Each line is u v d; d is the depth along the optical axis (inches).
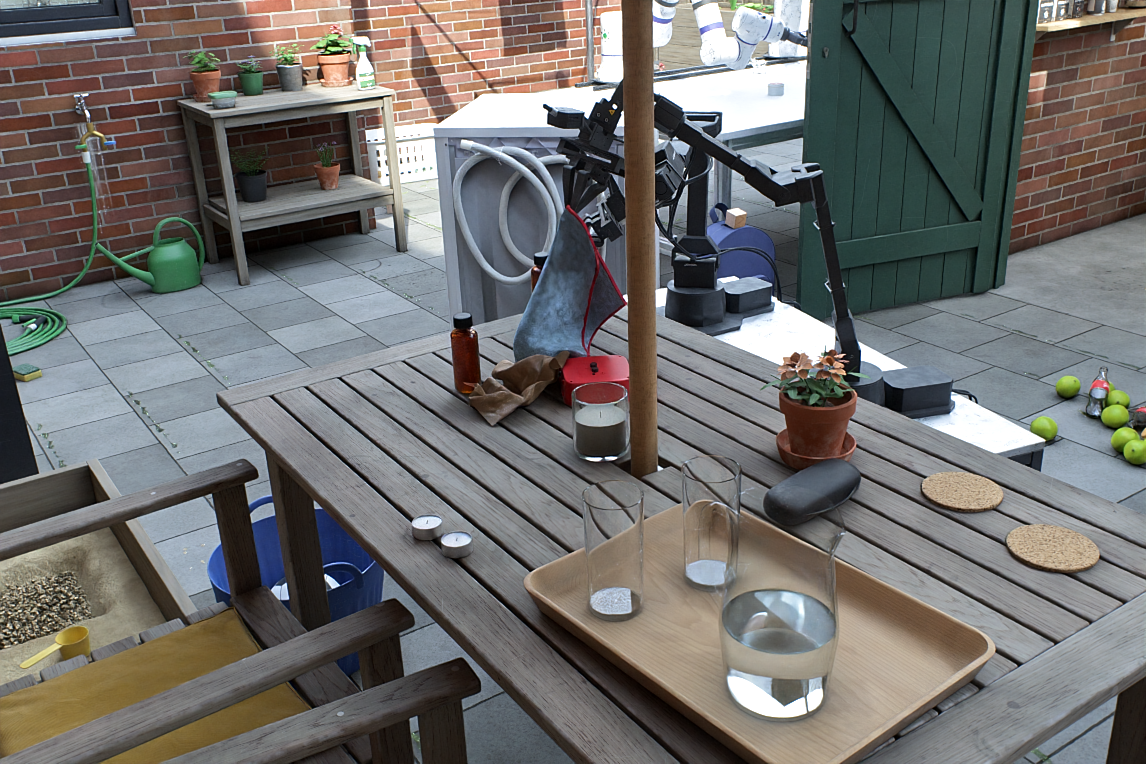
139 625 89.89
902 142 157.08
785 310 97.85
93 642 88.17
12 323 177.64
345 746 60.02
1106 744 81.35
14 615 93.52
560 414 67.92
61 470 105.20
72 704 61.35
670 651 45.64
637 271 56.38
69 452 133.36
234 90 198.55
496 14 282.93
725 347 76.87
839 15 146.05
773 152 272.56
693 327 93.91
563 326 73.12
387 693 49.83
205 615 71.22
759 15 179.22
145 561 91.57
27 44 178.75
